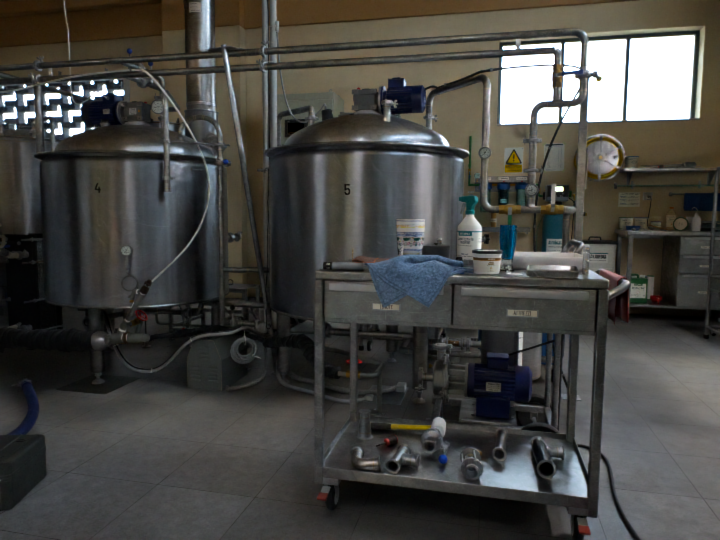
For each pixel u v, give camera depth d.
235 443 2.527
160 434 2.623
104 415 2.864
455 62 6.202
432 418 2.415
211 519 1.897
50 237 3.354
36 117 3.522
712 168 5.532
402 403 3.082
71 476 2.199
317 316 1.845
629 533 1.833
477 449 2.095
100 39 7.163
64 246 3.283
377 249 2.849
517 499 1.748
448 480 1.848
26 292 4.241
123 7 7.037
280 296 3.122
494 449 2.001
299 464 2.320
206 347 3.265
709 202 5.683
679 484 2.172
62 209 3.265
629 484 2.169
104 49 7.189
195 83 3.795
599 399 1.663
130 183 3.219
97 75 3.413
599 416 1.667
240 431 2.667
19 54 7.488
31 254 4.200
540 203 6.126
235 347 3.351
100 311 3.333
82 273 3.257
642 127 5.827
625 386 3.424
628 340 4.701
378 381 2.909
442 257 1.816
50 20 7.294
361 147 2.834
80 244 3.243
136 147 3.289
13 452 2.005
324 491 1.871
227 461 2.343
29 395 3.016
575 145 5.992
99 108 3.702
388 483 1.841
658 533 1.835
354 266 1.819
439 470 1.920
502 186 6.046
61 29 7.268
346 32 6.452
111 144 3.264
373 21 6.370
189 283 3.452
